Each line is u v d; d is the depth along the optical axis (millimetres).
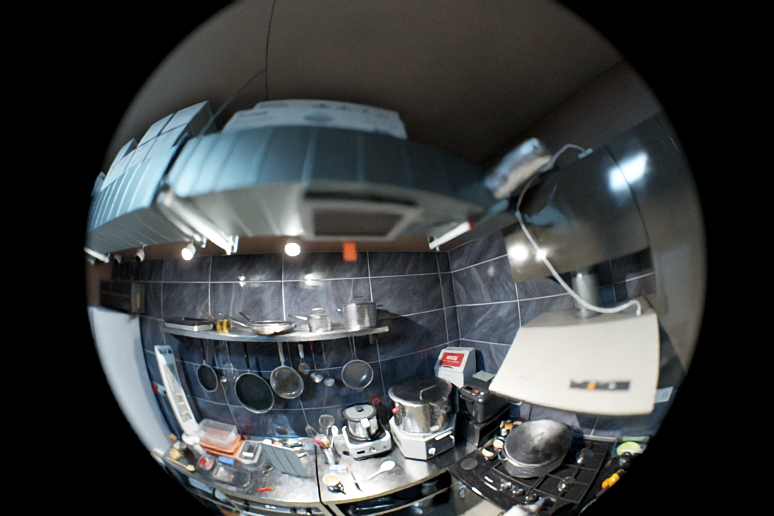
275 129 300
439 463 556
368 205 390
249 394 656
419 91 563
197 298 702
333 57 335
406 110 678
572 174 366
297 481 333
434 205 477
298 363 919
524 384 399
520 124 686
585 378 230
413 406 731
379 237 617
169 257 602
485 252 1180
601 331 277
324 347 948
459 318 1438
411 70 447
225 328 630
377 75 464
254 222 400
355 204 378
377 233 567
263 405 665
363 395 1014
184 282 664
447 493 504
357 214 426
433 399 751
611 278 397
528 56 237
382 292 1260
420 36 273
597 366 219
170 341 477
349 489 362
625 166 158
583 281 425
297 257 1086
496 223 646
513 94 493
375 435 738
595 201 307
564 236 441
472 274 1306
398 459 635
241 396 615
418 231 667
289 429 725
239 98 338
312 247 1053
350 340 1092
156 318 436
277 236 800
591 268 401
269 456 387
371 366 1095
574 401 208
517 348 550
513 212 592
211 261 807
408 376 1170
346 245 595
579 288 443
